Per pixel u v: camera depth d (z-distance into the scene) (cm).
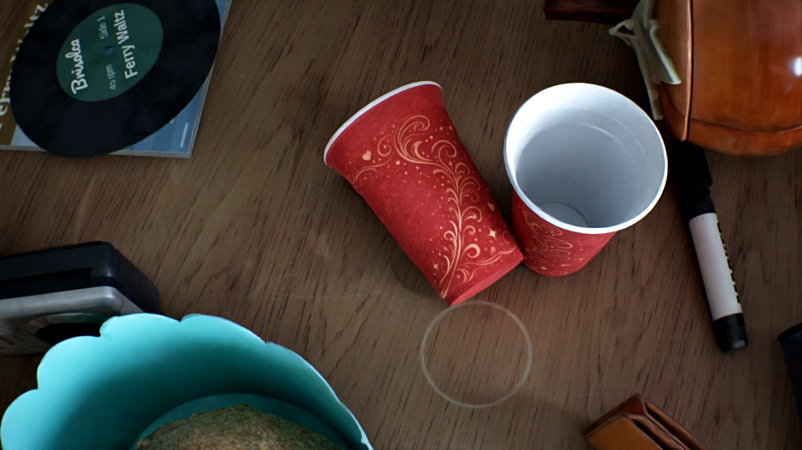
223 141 48.5
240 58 51.1
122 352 33.6
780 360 41.0
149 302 40.8
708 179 44.6
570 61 49.9
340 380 42.0
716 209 45.2
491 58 50.2
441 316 43.3
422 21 51.7
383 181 40.5
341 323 43.3
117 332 31.9
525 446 40.0
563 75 49.5
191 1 52.3
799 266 43.3
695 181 43.8
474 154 47.3
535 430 40.4
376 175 40.6
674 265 43.8
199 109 49.4
